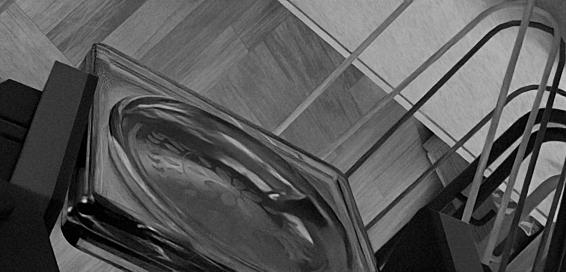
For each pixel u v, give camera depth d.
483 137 1.064
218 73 1.976
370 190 2.517
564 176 0.546
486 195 0.636
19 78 1.702
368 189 2.509
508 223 0.681
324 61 2.145
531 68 0.795
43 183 0.132
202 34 1.895
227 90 2.017
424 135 2.527
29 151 0.137
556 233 0.578
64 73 0.158
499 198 2.713
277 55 2.048
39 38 1.682
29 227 0.122
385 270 0.177
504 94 0.438
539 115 0.618
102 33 1.754
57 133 0.143
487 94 0.940
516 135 0.618
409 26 0.982
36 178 0.132
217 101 2.017
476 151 1.132
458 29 0.869
